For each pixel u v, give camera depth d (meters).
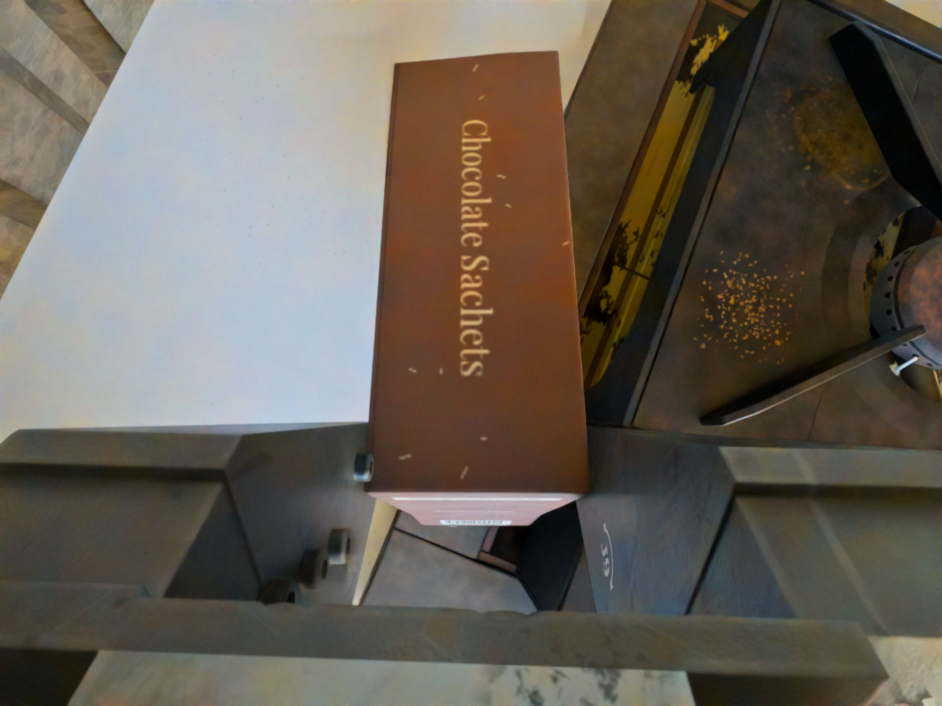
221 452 0.056
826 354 0.260
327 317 0.335
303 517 0.079
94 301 0.322
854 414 0.258
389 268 0.137
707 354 0.254
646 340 0.255
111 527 0.050
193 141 0.336
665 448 0.073
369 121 0.349
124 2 0.379
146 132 0.334
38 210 0.389
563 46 0.367
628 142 0.342
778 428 0.254
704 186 0.261
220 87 0.341
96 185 0.328
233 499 0.056
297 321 0.333
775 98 0.269
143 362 0.322
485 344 0.130
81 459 0.055
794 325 0.259
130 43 0.399
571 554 0.241
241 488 0.058
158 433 0.058
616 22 0.349
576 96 0.341
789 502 0.053
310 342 0.333
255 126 0.341
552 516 0.285
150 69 0.337
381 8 0.356
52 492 0.054
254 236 0.335
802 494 0.053
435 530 0.310
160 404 0.321
